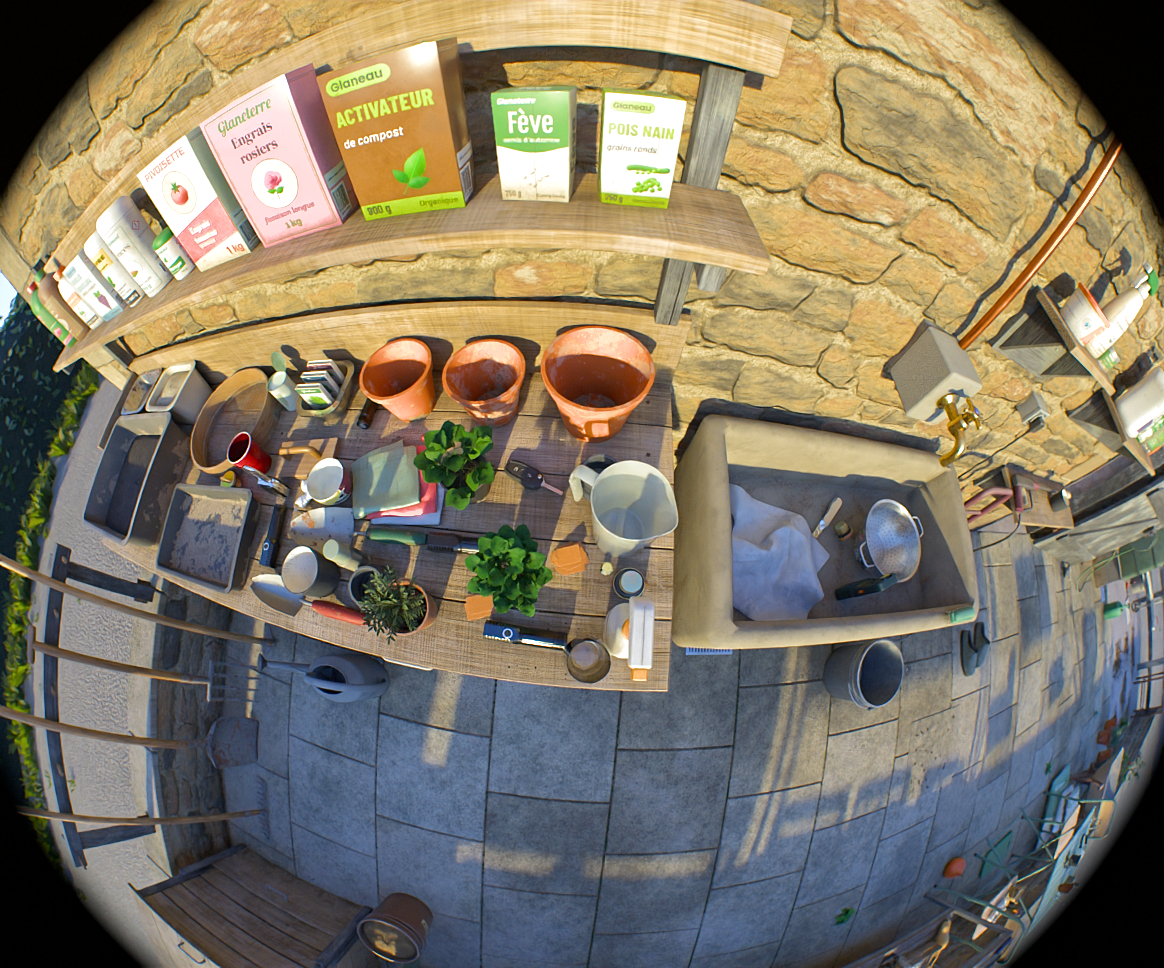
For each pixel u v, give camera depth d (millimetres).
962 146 182
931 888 690
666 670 578
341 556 539
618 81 279
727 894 943
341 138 225
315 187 274
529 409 758
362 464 693
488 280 606
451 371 655
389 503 646
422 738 1239
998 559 1490
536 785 1185
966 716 1147
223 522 650
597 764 1223
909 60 123
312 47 146
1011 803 783
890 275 449
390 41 171
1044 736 920
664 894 967
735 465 962
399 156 259
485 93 298
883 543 915
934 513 857
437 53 163
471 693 1322
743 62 189
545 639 569
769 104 265
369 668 1224
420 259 566
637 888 987
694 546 826
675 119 230
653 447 730
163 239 261
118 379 751
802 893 891
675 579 960
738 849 1041
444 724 1268
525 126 247
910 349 556
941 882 687
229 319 632
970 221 283
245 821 938
